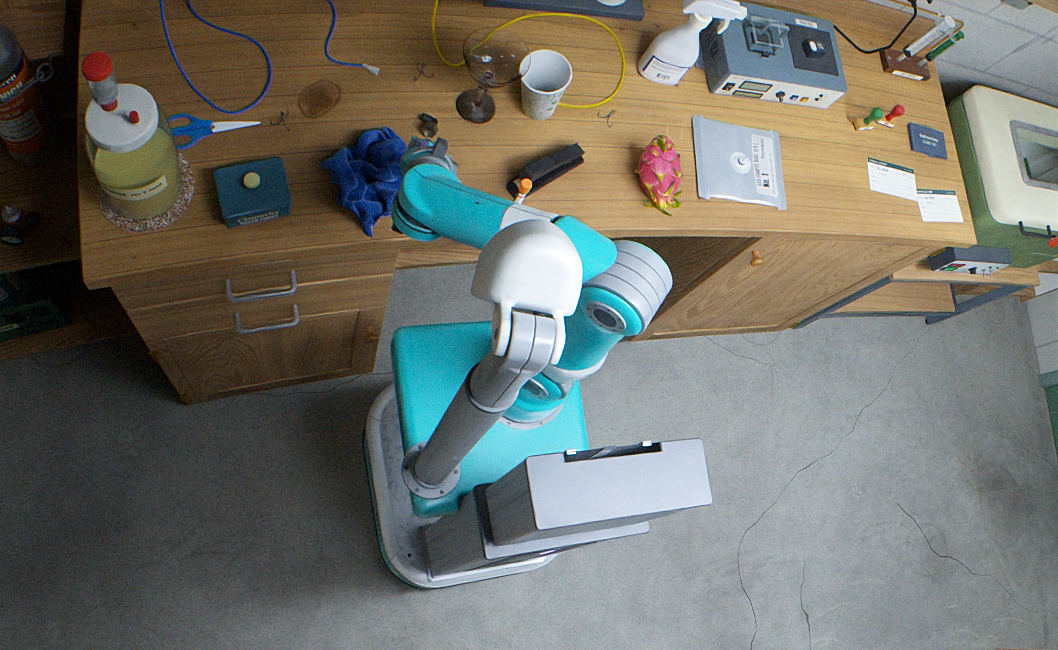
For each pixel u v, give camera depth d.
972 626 2.903
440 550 1.400
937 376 2.788
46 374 1.211
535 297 0.561
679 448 0.935
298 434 1.580
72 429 1.259
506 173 1.060
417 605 1.768
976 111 1.665
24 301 1.099
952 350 2.833
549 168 1.055
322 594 1.628
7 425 1.165
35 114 0.735
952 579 2.839
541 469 0.833
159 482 1.389
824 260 1.679
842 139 1.447
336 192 0.911
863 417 2.587
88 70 0.513
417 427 1.074
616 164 1.169
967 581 2.885
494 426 1.146
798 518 2.439
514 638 1.919
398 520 1.528
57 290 1.103
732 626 2.305
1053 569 3.185
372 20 0.905
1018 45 1.671
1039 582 3.132
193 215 0.794
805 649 2.461
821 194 1.419
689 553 2.218
